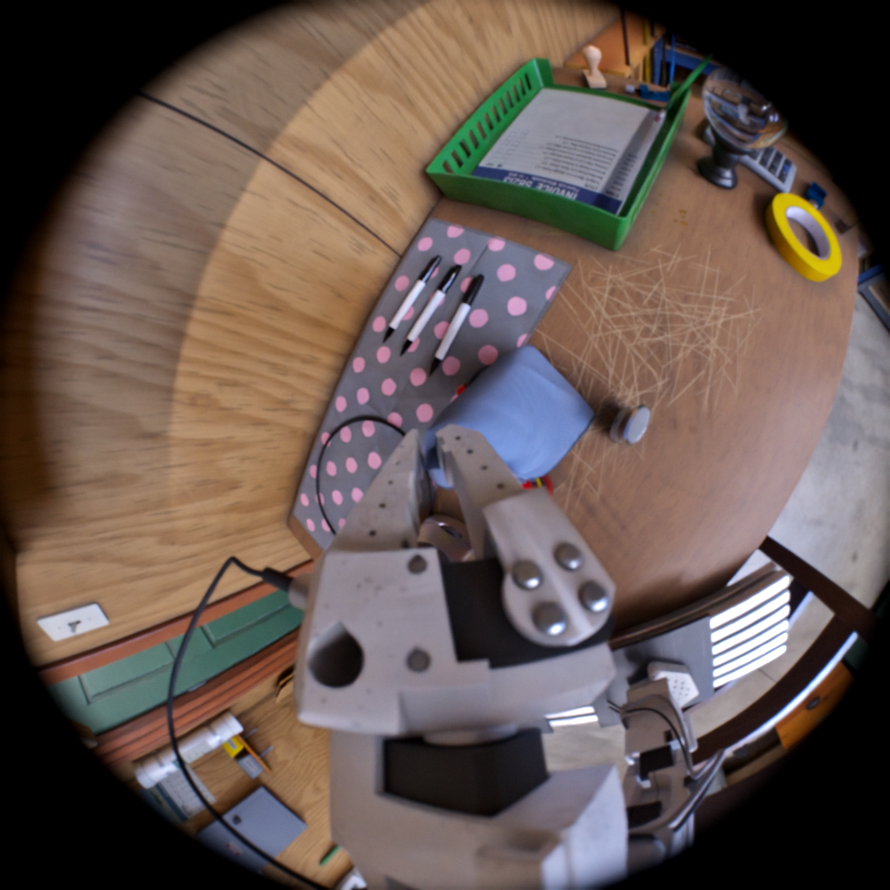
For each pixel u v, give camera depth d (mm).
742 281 162
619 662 207
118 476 166
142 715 323
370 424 374
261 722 959
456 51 119
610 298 237
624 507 248
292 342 297
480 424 123
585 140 197
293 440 396
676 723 103
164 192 85
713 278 180
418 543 272
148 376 164
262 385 295
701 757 124
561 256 253
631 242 216
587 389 258
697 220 173
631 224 202
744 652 144
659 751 90
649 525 236
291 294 255
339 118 140
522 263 271
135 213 76
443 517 311
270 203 166
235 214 148
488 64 150
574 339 259
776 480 164
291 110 106
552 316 266
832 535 397
